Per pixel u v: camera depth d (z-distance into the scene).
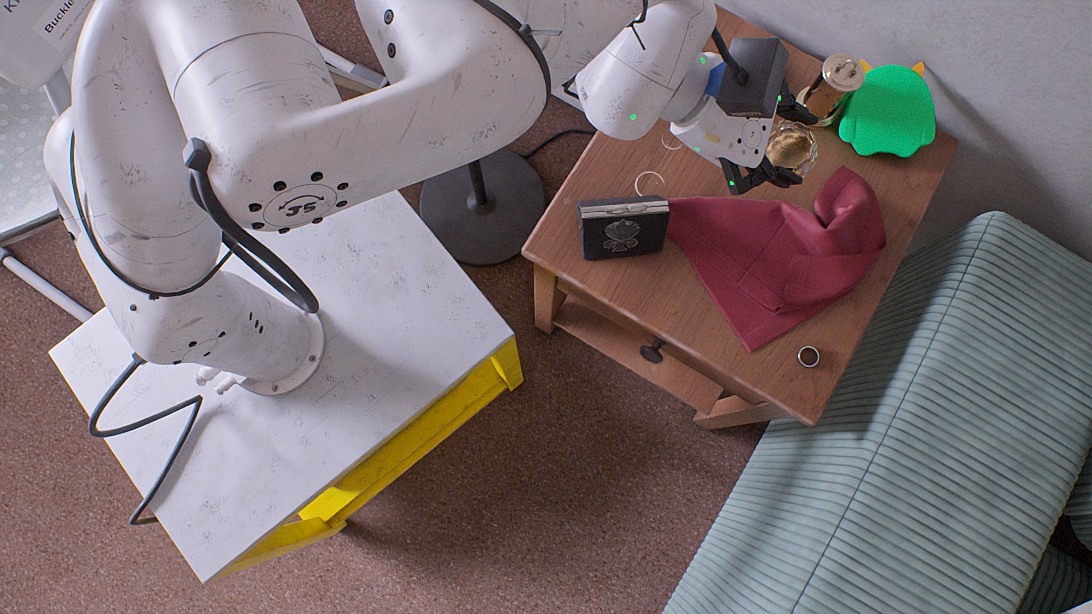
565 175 1.580
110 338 0.901
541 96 0.420
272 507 0.861
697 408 1.337
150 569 1.421
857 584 0.848
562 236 0.951
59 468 1.460
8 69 0.662
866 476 0.883
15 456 1.465
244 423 0.880
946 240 1.026
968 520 0.859
